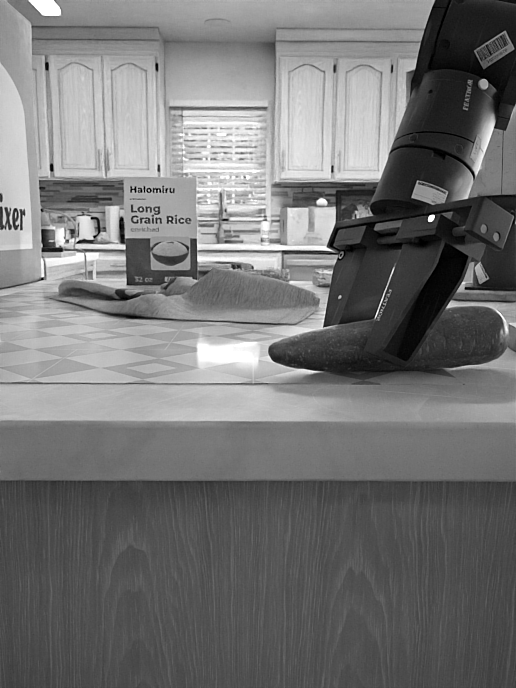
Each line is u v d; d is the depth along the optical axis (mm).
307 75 4623
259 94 4966
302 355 392
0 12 977
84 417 308
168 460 304
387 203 404
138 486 584
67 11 4239
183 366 424
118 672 614
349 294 423
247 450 303
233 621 606
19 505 586
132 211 1058
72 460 304
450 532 593
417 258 374
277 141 4716
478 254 373
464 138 393
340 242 447
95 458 303
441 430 302
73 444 302
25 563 595
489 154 799
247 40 4857
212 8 4168
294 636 609
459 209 359
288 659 613
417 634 610
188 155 4983
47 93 4651
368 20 4387
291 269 4560
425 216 371
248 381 382
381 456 304
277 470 305
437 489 586
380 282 432
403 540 594
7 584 599
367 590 602
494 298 846
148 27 4540
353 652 613
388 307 380
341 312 423
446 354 401
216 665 614
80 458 303
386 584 601
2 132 988
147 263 1074
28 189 1095
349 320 424
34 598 601
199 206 5030
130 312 667
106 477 305
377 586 602
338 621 607
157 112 4677
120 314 690
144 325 610
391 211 415
